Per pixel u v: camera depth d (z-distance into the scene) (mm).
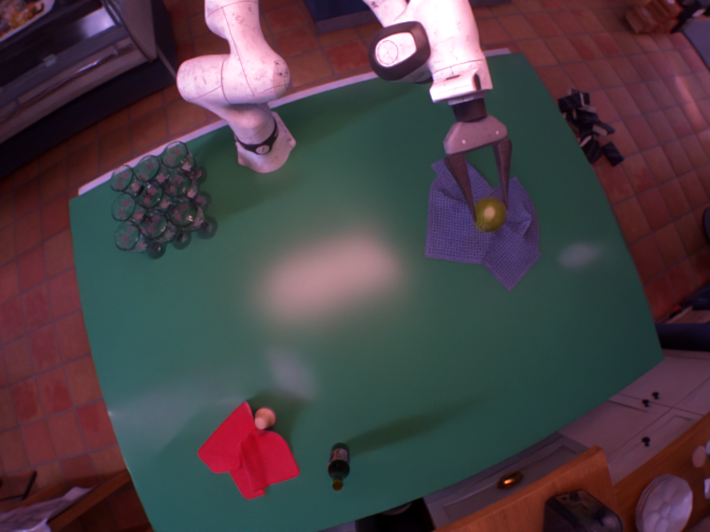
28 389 1571
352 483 775
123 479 1366
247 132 712
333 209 889
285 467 778
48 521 887
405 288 858
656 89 1988
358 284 858
